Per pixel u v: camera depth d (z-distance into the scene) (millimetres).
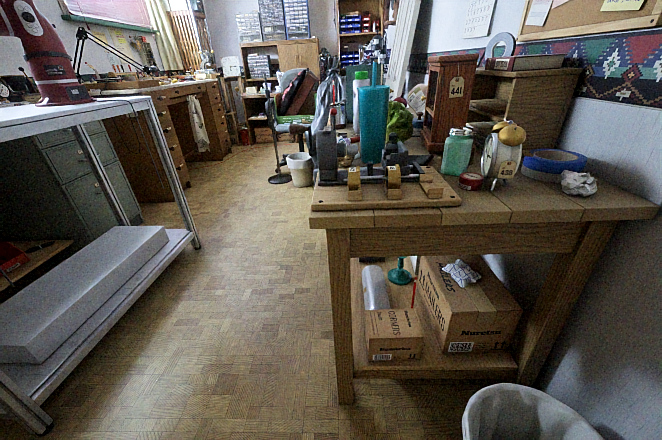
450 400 941
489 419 687
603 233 586
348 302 710
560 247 620
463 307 801
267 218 2132
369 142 776
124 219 1748
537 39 812
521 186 620
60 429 934
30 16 1050
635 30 559
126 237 1506
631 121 570
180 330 1257
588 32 646
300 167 2490
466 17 1269
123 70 2663
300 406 950
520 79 684
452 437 851
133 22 2953
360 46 3518
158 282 1552
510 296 827
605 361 644
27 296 1140
